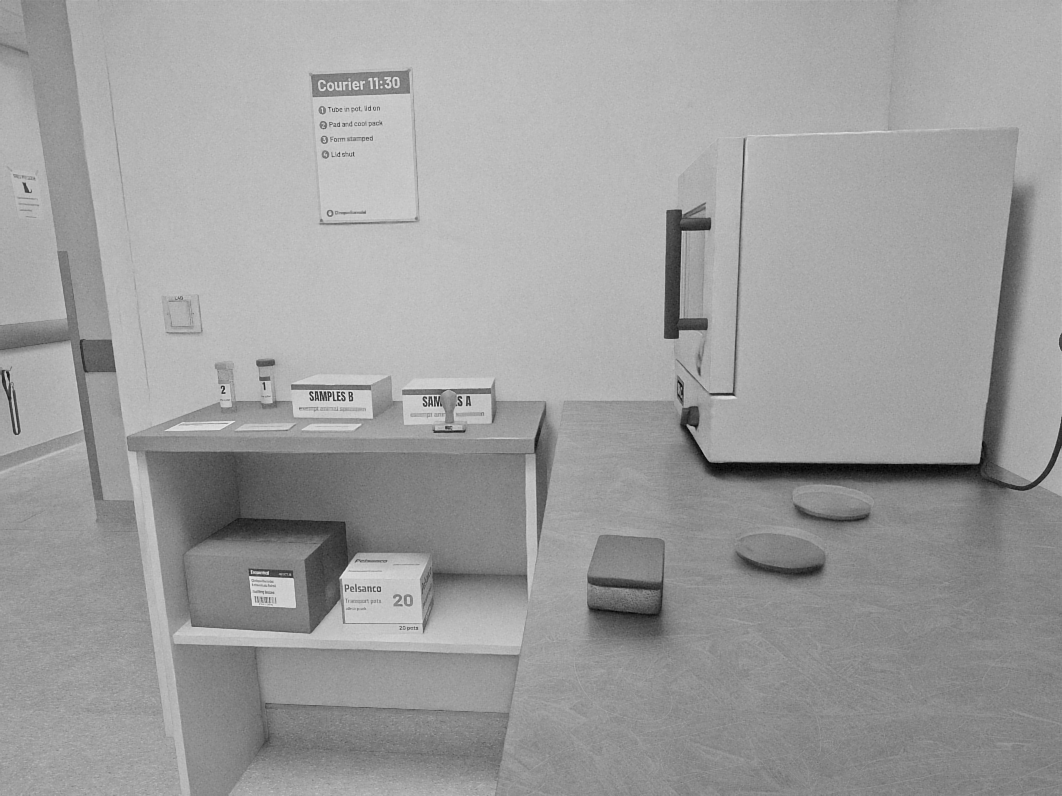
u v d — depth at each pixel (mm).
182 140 1451
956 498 839
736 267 908
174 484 1348
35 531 3162
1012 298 940
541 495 1340
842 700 458
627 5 1327
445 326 1481
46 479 3960
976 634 535
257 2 1384
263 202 1462
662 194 1390
